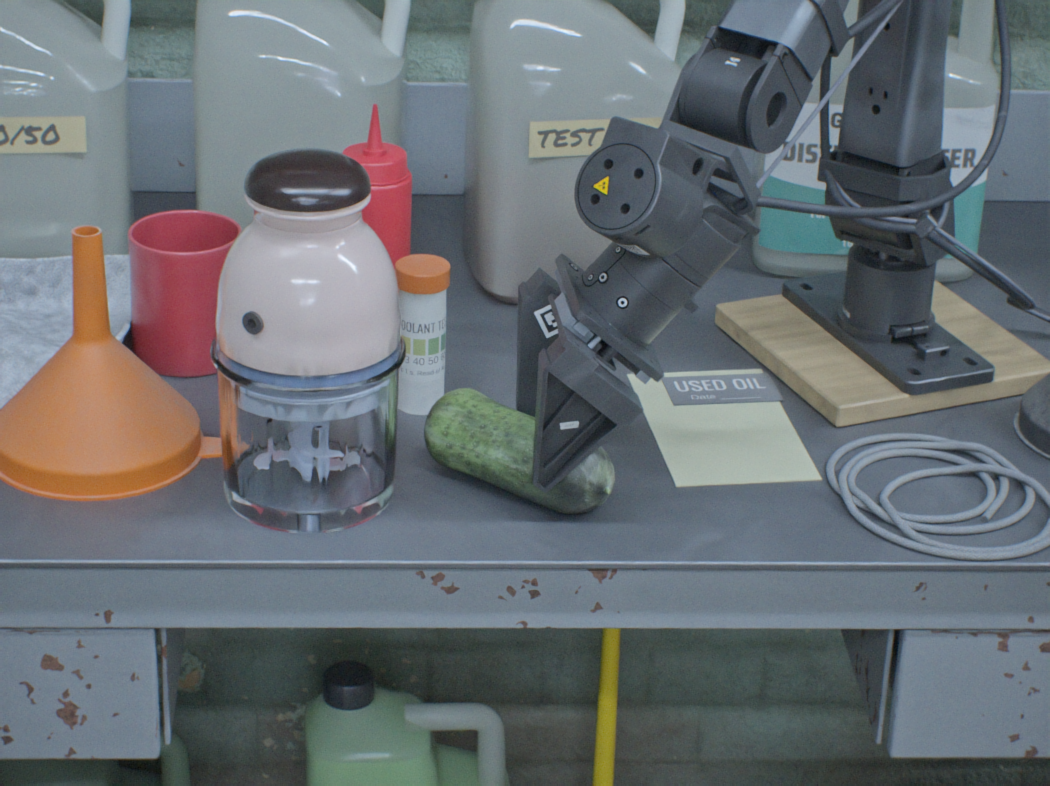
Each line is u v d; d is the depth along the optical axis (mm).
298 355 1542
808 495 1673
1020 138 2133
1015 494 1684
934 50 1731
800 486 1684
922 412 1790
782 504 1661
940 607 1624
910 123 1741
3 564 1566
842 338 1847
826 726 2434
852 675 2410
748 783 2459
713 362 1853
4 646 1606
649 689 2407
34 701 1625
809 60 1595
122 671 1618
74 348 1655
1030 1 2119
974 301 1968
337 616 1605
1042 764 2471
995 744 1676
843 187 1778
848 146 1774
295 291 1531
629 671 2394
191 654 2364
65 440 1637
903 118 1741
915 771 2462
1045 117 2126
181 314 1780
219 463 1688
